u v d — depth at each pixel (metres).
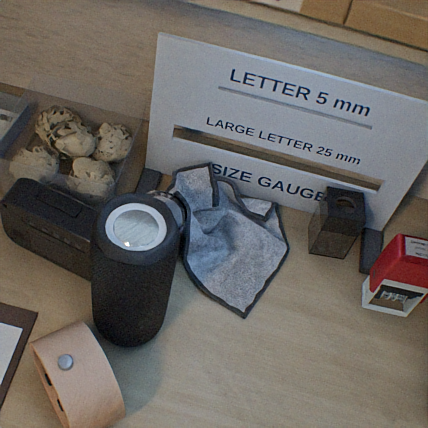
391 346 0.636
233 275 0.662
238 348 0.618
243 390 0.591
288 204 0.722
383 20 0.354
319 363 0.616
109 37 0.719
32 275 0.647
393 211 0.682
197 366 0.602
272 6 0.369
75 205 0.602
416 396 0.603
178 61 0.596
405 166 0.624
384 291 0.642
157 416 0.567
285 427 0.571
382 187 0.657
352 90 0.567
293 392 0.594
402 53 0.388
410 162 0.617
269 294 0.662
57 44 0.750
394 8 0.347
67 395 0.475
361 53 0.638
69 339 0.503
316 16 0.365
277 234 0.708
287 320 0.644
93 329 0.615
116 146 0.721
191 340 0.619
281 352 0.620
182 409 0.573
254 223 0.673
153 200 0.500
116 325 0.555
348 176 0.787
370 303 0.667
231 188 0.713
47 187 0.616
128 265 0.469
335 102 0.584
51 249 0.633
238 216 0.673
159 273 0.486
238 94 0.610
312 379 0.605
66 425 0.537
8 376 0.572
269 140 0.648
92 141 0.697
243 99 0.613
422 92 0.653
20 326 0.606
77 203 0.604
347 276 0.686
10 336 0.598
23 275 0.645
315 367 0.613
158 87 0.630
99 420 0.494
